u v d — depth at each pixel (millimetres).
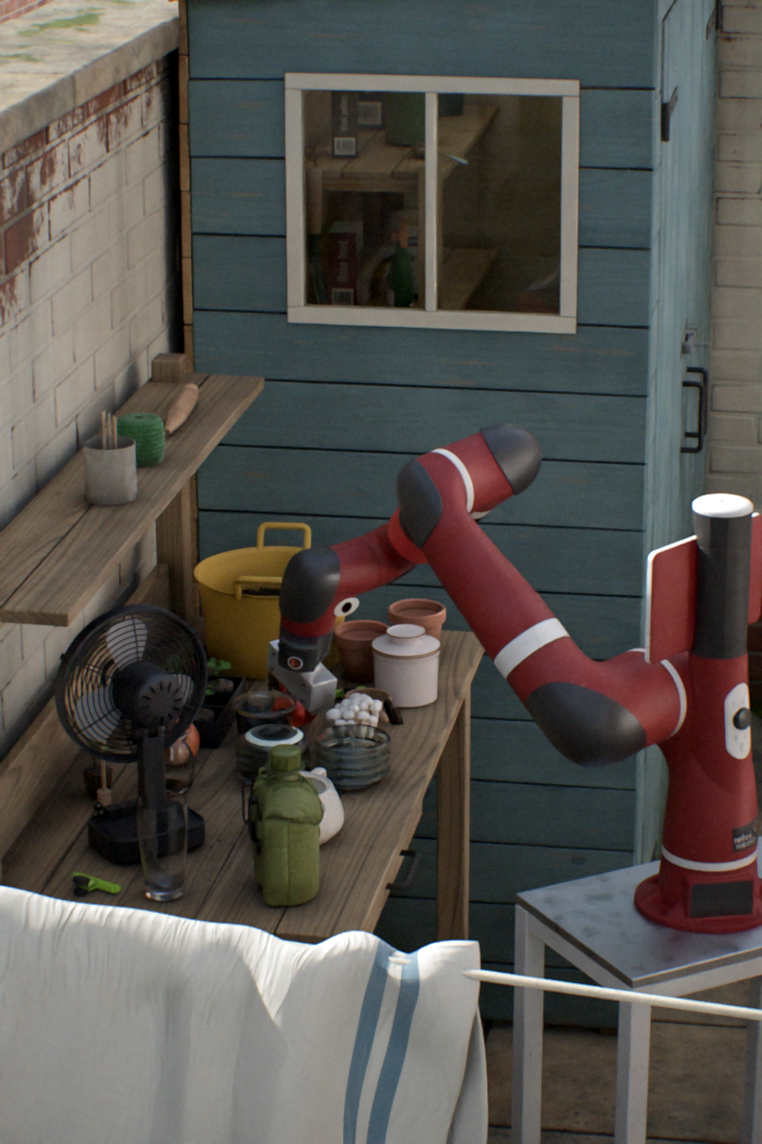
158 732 4065
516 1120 4303
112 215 4739
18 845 4145
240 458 5185
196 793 4324
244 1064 1698
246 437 5171
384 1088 1716
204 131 5005
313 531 5205
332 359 5097
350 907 3945
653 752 5565
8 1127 1740
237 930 1687
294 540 5217
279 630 4730
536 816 5304
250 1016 1687
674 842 4088
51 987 1707
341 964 1670
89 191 4594
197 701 4149
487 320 5017
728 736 4030
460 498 4048
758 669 6978
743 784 4058
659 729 4003
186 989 1687
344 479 5163
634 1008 3946
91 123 4581
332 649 4804
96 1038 1714
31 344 4327
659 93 4977
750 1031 4474
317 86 4939
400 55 4903
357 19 4895
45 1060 1727
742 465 6826
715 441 6822
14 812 4142
